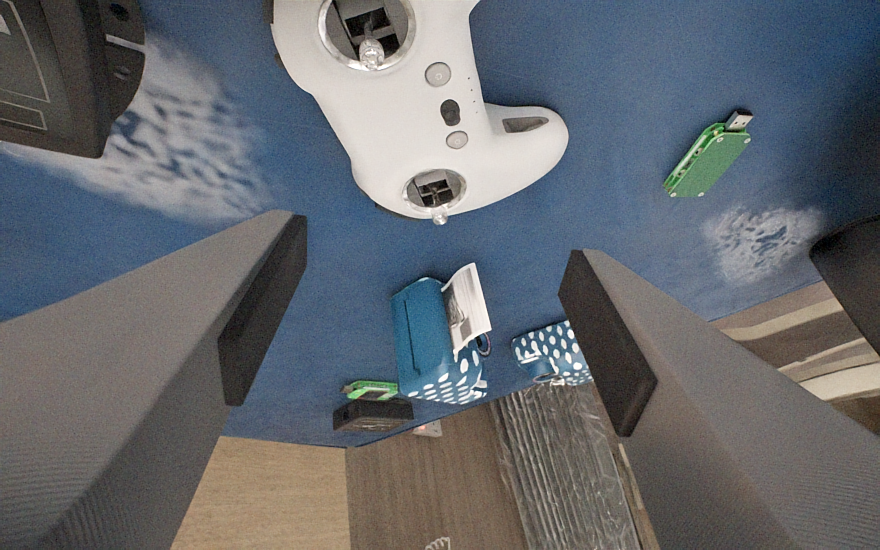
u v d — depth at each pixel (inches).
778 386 2.06
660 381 2.12
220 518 26.81
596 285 2.80
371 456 47.15
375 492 45.49
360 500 43.38
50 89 6.95
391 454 49.91
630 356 2.26
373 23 6.38
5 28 6.33
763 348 146.68
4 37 6.41
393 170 8.70
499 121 9.39
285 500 31.01
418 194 9.37
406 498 48.99
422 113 7.73
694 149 12.39
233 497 28.01
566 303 3.18
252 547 27.70
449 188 9.55
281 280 2.53
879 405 76.36
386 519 45.19
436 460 56.53
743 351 2.29
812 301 117.07
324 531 32.61
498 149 9.01
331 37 6.38
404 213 9.81
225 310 1.97
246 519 28.12
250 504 28.76
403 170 8.73
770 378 2.11
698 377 2.03
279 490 30.95
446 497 55.10
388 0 6.09
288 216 2.90
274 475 31.11
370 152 8.24
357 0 6.17
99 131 7.66
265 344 2.37
